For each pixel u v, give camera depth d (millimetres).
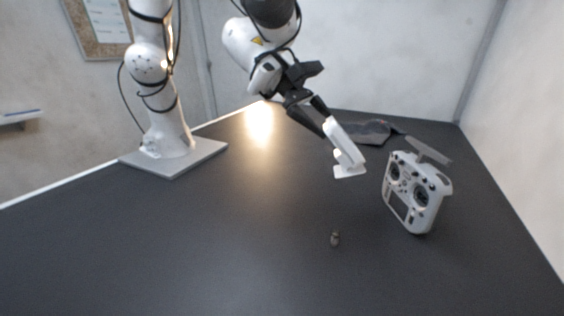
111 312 364
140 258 455
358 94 1425
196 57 2031
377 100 1392
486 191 672
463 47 1108
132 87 1618
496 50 948
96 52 1378
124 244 486
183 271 430
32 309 367
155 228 529
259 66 429
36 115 1126
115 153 1610
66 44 1259
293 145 965
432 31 1132
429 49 1169
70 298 383
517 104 698
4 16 1049
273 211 585
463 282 414
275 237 507
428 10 1103
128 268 435
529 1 768
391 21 1185
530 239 507
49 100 1245
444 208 451
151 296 387
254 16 410
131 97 1626
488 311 369
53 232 516
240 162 824
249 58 481
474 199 637
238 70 1892
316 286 405
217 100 2151
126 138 1656
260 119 1292
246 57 481
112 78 1494
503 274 429
